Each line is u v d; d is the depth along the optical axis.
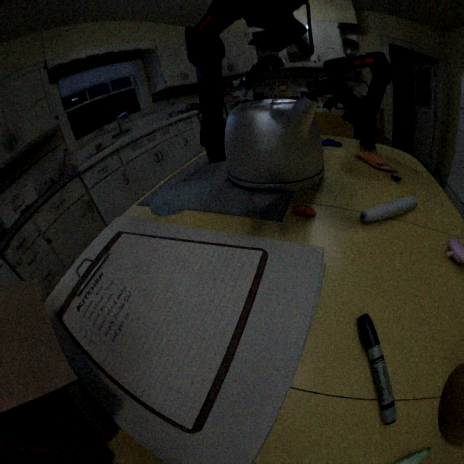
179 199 0.444
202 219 0.364
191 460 0.077
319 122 0.915
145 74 1.702
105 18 0.542
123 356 0.160
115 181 1.397
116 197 1.447
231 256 0.245
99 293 0.236
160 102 2.135
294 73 2.005
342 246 0.252
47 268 0.907
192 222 0.364
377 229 0.258
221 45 0.298
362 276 0.208
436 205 0.261
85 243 1.237
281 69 1.968
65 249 1.063
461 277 0.134
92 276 0.265
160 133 1.700
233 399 0.125
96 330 0.187
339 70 0.348
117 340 0.176
